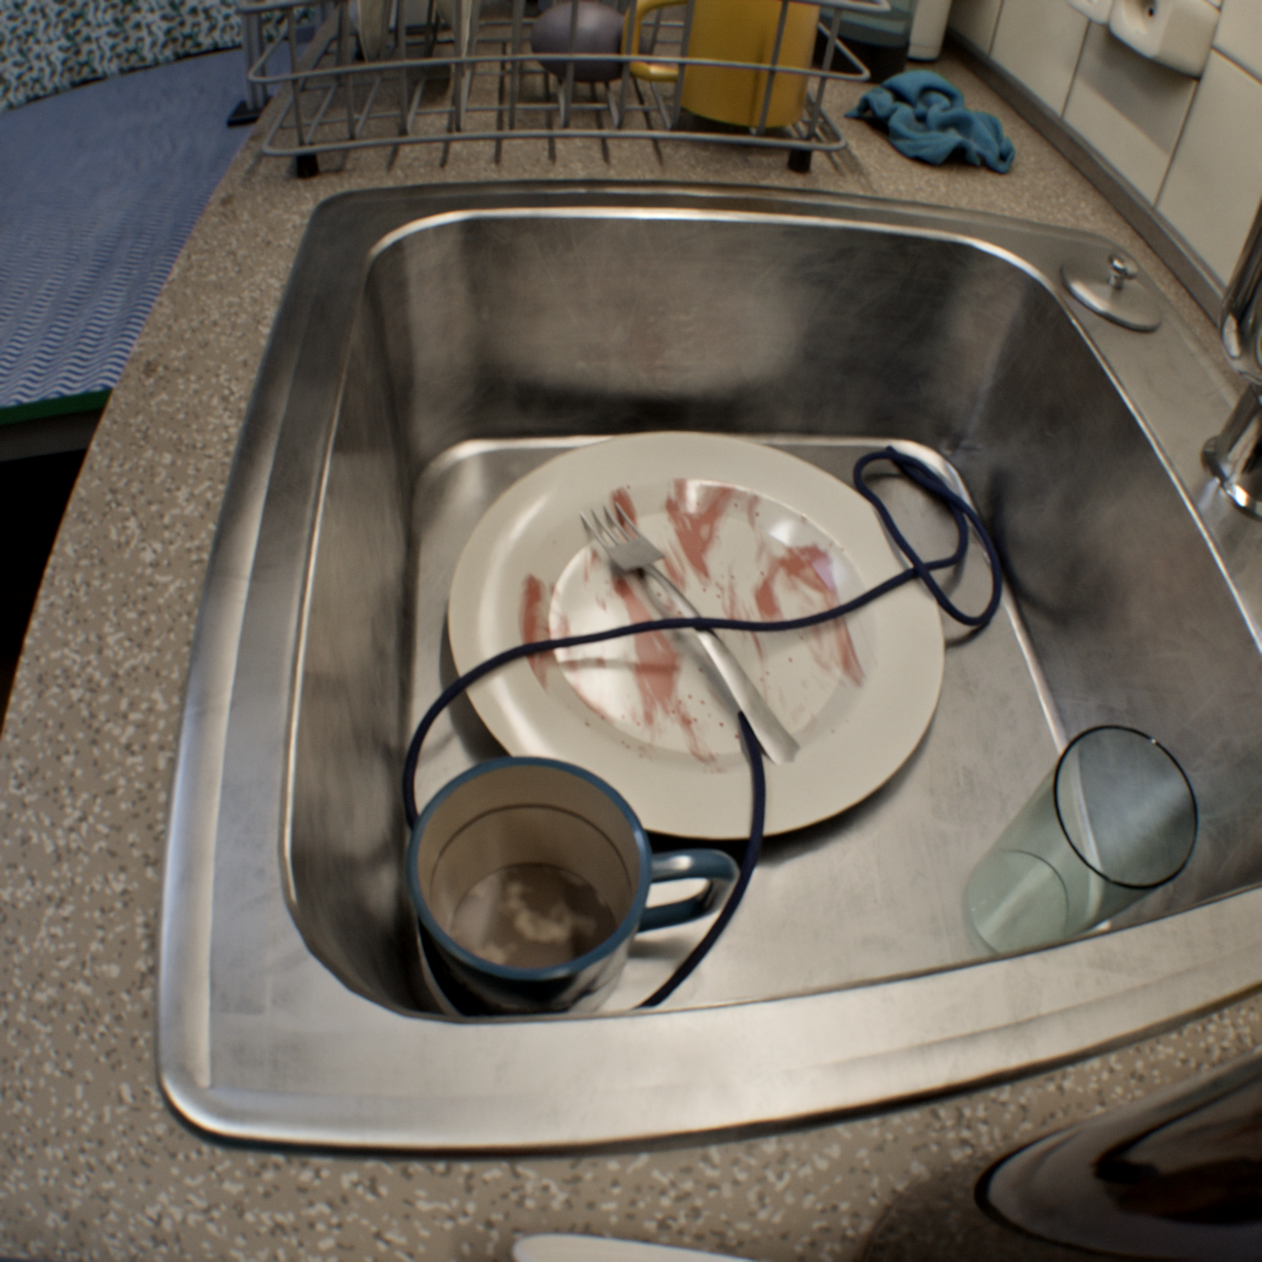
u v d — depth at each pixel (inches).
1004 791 17.46
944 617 19.94
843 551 19.93
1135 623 16.00
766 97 17.93
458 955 11.14
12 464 60.31
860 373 21.58
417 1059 8.26
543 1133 7.89
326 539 12.61
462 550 18.79
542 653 17.98
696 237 18.42
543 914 15.12
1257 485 13.89
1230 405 16.44
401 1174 7.58
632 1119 8.05
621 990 14.67
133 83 36.79
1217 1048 8.66
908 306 20.18
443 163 18.94
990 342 20.26
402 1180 7.54
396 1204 7.37
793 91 18.90
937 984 9.14
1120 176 21.76
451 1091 8.10
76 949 8.39
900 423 22.82
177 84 35.91
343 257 16.15
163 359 14.27
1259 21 13.70
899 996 9.05
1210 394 16.54
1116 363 16.55
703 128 21.10
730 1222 7.57
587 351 20.34
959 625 19.85
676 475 20.79
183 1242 6.64
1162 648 15.18
